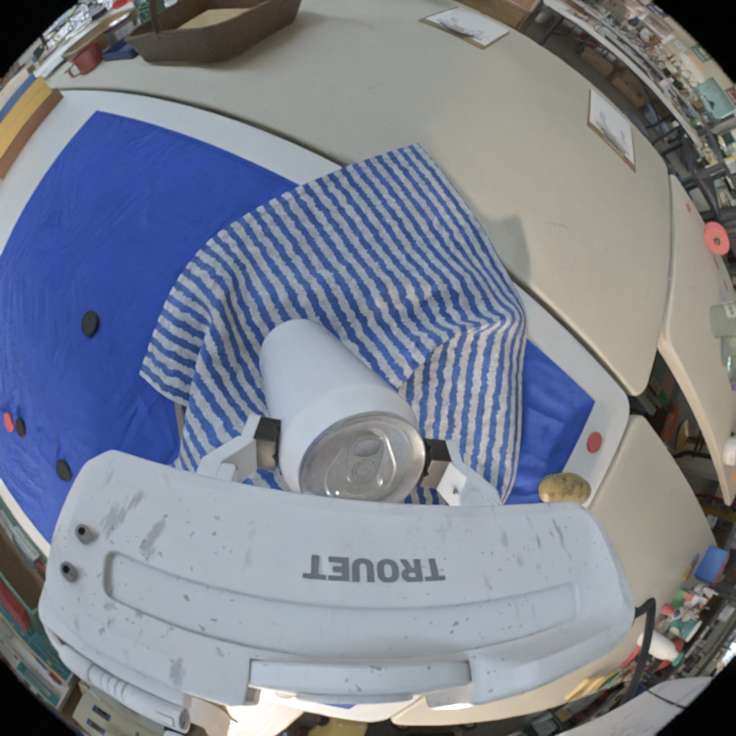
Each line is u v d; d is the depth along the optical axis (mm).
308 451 119
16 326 268
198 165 313
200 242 315
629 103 1448
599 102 416
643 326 402
